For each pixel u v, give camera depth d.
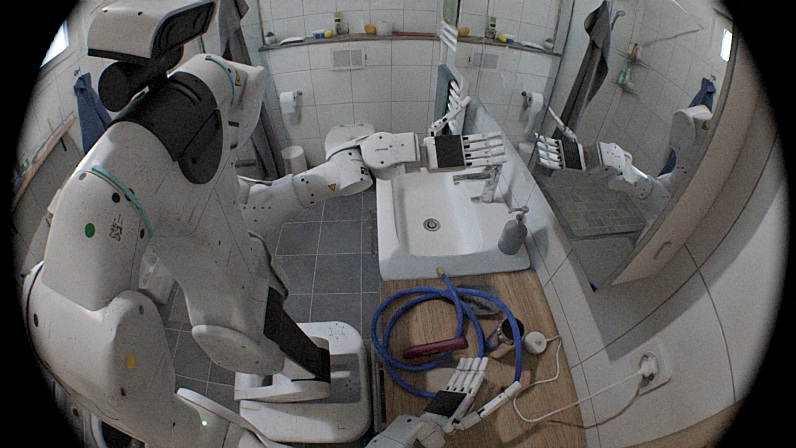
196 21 0.174
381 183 1.057
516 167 0.913
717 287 0.215
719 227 0.219
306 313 1.573
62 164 0.768
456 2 0.984
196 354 1.316
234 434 0.297
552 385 0.567
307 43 1.718
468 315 0.676
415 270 0.803
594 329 0.522
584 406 0.504
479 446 0.483
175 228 0.224
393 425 0.409
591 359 0.517
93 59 0.822
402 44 1.806
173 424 0.196
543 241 0.764
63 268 0.090
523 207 0.740
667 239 0.275
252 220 0.547
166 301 1.506
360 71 1.935
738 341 0.142
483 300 0.732
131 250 0.146
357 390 1.105
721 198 0.213
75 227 0.101
